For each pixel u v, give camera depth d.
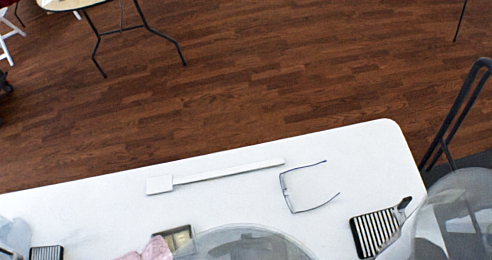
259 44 2.344
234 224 0.902
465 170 1.379
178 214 0.944
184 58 2.390
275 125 1.947
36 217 1.007
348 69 2.094
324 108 1.958
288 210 0.900
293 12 2.493
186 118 2.081
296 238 0.854
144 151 1.996
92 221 0.970
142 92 2.272
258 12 2.555
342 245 0.822
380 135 0.976
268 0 2.628
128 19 2.824
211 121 2.036
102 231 0.947
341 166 0.944
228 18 2.570
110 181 1.041
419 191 0.859
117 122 2.161
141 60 2.465
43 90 2.514
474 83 1.878
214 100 2.123
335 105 1.957
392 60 2.083
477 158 1.396
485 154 1.397
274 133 1.918
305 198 0.910
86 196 1.023
